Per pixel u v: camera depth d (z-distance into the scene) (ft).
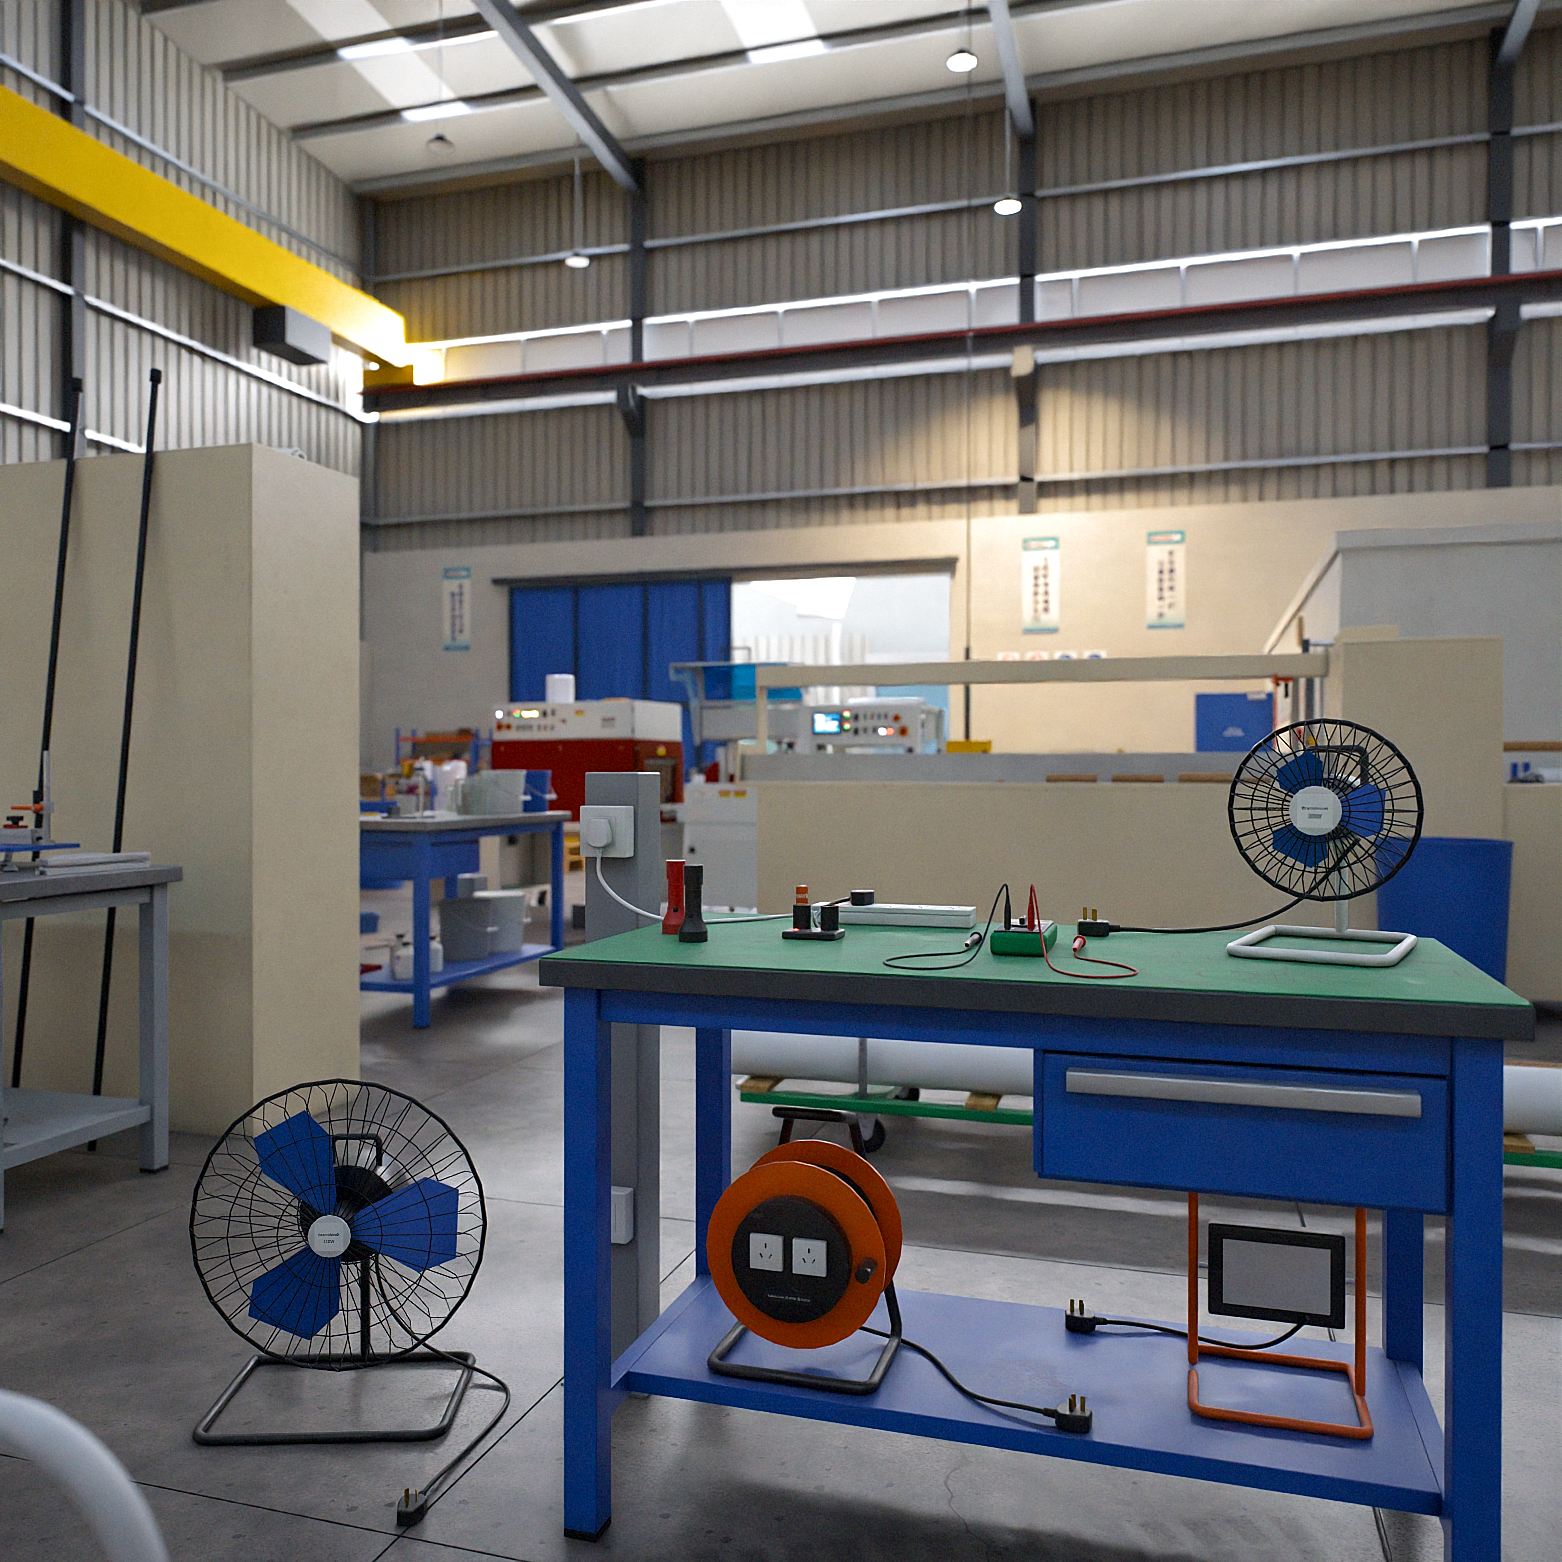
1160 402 59.270
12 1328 8.031
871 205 63.233
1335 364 57.150
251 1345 7.798
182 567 12.355
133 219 51.543
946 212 62.153
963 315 61.864
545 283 68.522
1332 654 19.714
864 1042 11.555
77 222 52.159
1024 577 60.570
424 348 70.630
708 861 29.277
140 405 56.103
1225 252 57.866
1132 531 59.137
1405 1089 4.799
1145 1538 5.845
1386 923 17.079
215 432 60.427
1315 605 35.274
